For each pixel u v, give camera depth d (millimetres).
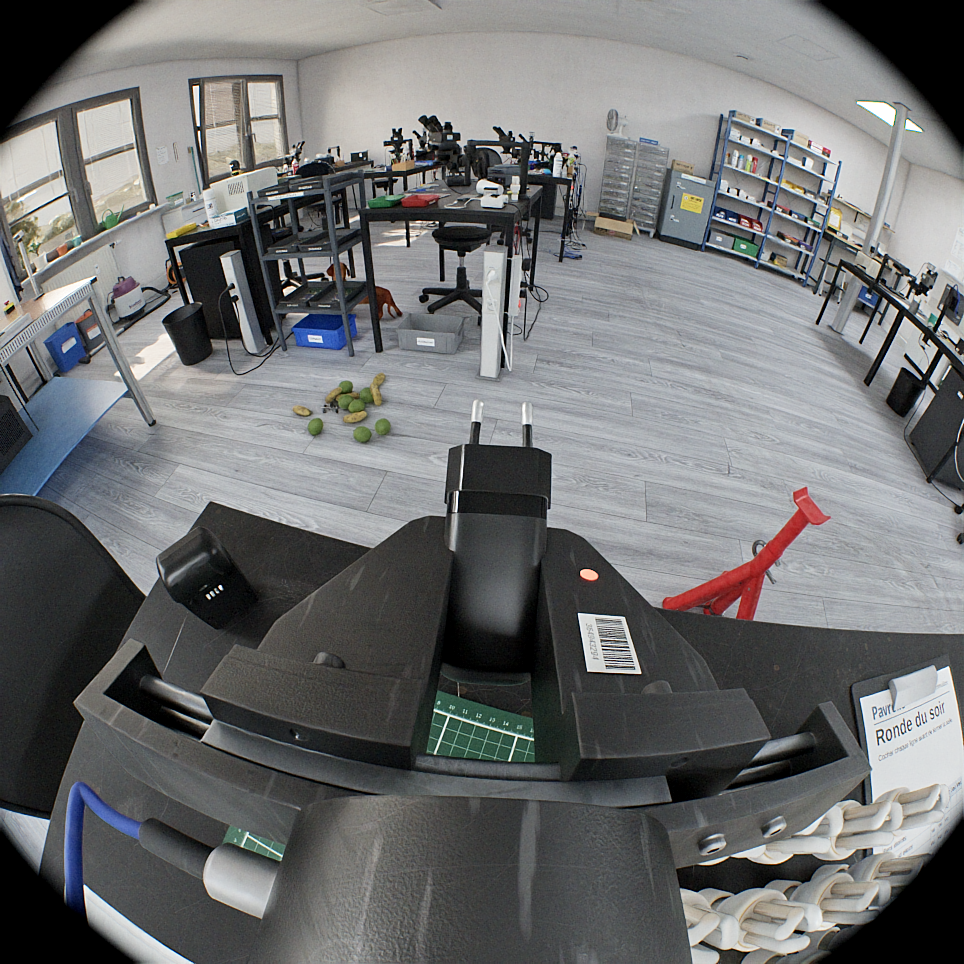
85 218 1938
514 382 1823
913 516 1310
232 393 1773
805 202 3354
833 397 1980
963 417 1202
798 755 53
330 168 3858
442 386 1790
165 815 176
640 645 79
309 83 3605
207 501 1315
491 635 102
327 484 1387
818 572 1143
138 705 54
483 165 2903
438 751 241
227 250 1706
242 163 3501
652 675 70
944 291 1241
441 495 1366
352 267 2718
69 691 353
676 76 2815
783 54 1470
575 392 1787
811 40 972
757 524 1296
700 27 1659
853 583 1097
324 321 2132
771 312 2877
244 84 2705
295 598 319
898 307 1713
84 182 1720
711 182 3377
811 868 142
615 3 1661
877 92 1078
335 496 1351
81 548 412
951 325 1248
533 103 3589
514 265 1501
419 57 3278
